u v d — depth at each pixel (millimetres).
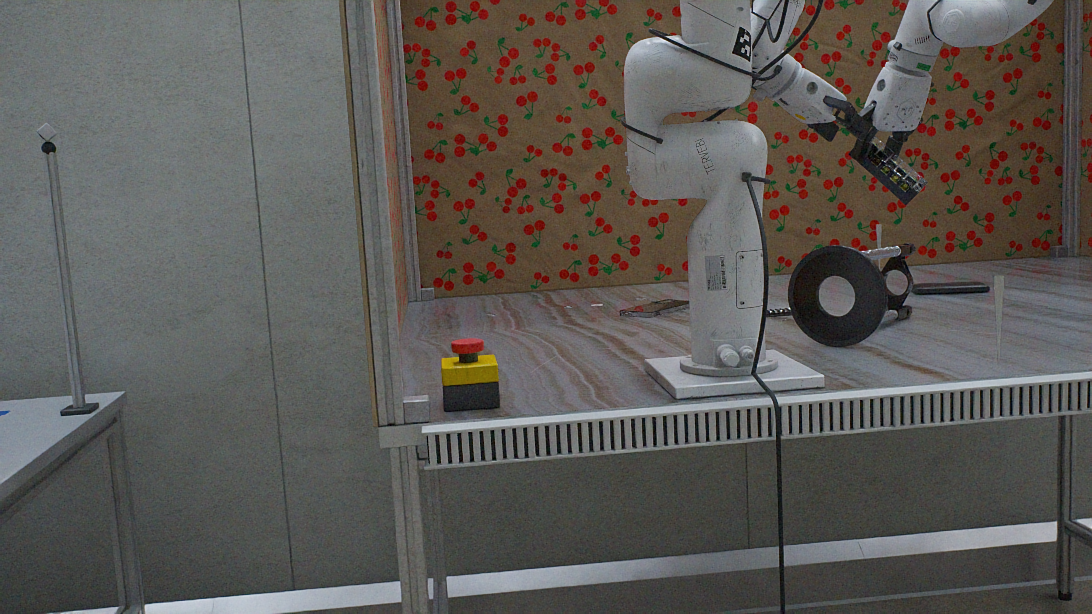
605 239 2364
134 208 2384
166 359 2436
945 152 2431
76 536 2468
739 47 1202
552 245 2352
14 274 2376
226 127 2381
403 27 2252
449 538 2562
